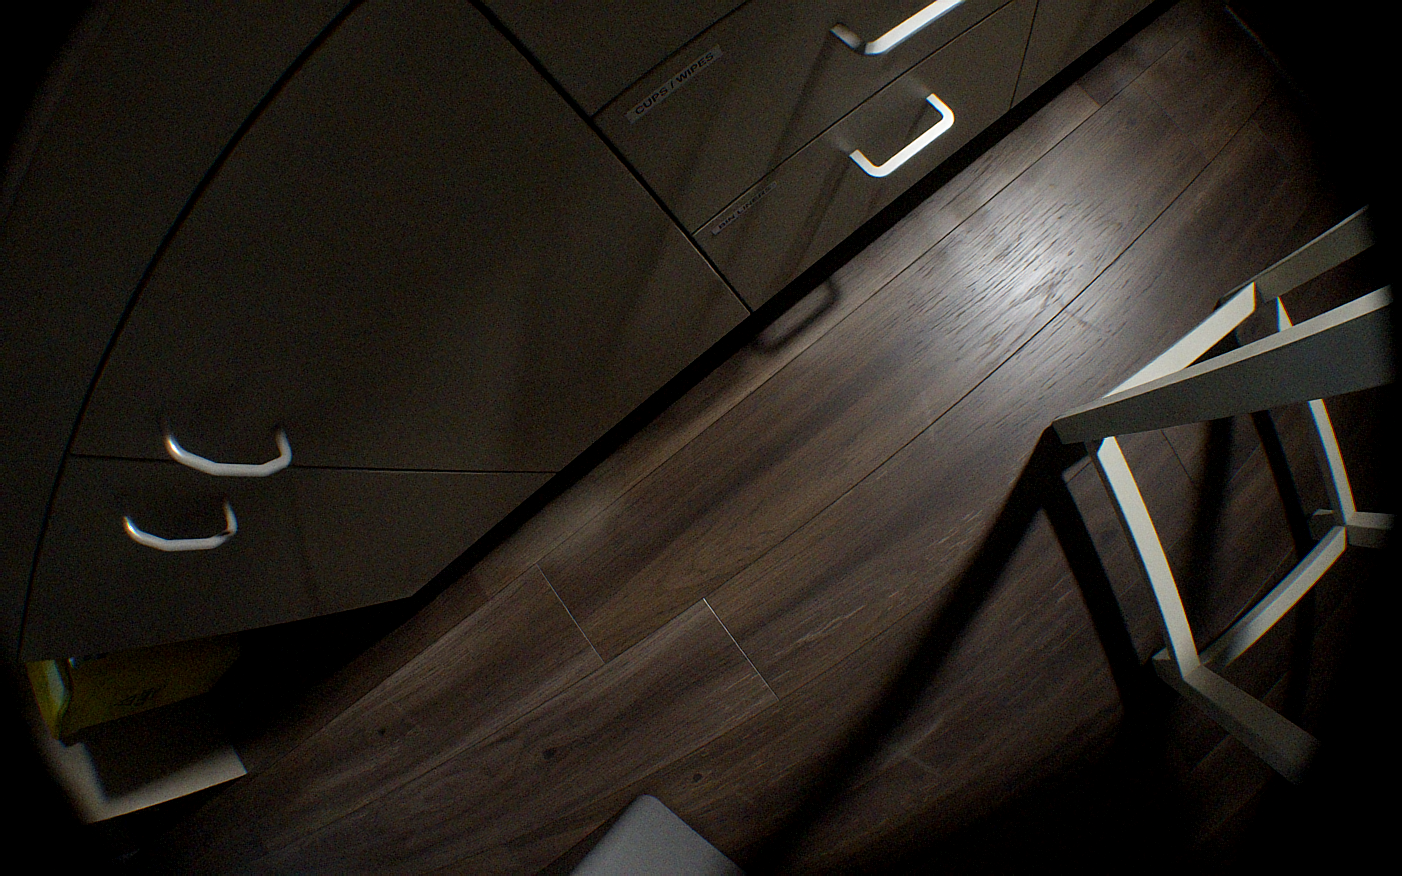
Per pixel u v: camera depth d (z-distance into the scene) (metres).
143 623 0.419
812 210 0.626
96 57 0.117
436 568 0.859
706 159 0.437
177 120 0.167
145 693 0.848
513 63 0.264
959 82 0.553
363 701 1.056
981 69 0.553
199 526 0.387
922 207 0.844
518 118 0.298
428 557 0.796
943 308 0.829
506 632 0.976
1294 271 0.475
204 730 1.142
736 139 0.436
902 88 0.503
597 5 0.260
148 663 0.816
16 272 0.145
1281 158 0.650
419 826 1.010
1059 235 0.784
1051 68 0.656
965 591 0.794
